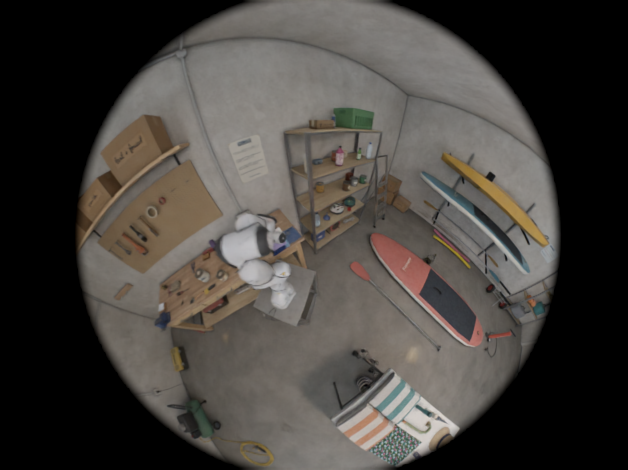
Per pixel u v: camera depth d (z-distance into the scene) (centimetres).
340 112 103.3
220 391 68.1
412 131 178.0
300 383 94.4
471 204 131.3
